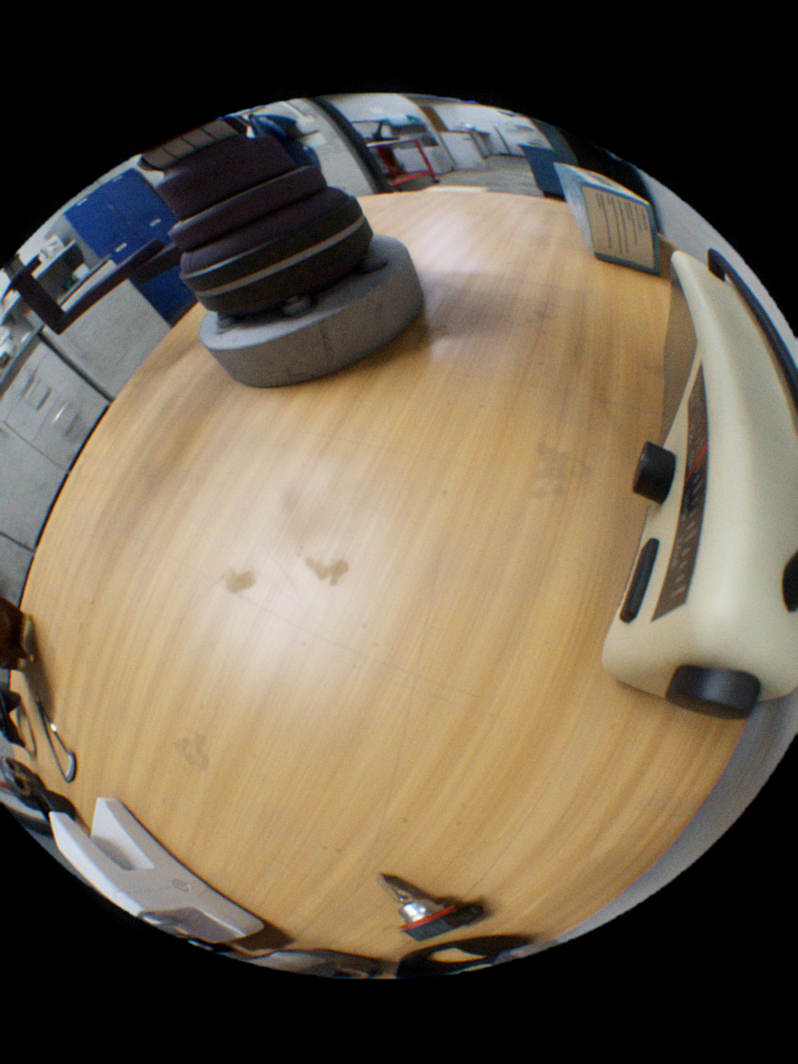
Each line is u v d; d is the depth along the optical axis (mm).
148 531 245
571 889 86
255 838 145
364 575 186
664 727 116
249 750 168
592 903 68
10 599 1330
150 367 354
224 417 264
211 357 310
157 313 1679
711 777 86
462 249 281
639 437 169
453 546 179
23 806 388
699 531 63
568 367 198
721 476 58
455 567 175
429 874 118
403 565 183
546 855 106
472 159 2274
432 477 196
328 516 204
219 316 227
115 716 198
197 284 185
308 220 158
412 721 154
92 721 203
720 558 51
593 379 190
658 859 69
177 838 152
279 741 166
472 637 161
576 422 184
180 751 177
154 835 154
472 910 92
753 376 54
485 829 123
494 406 201
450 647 163
